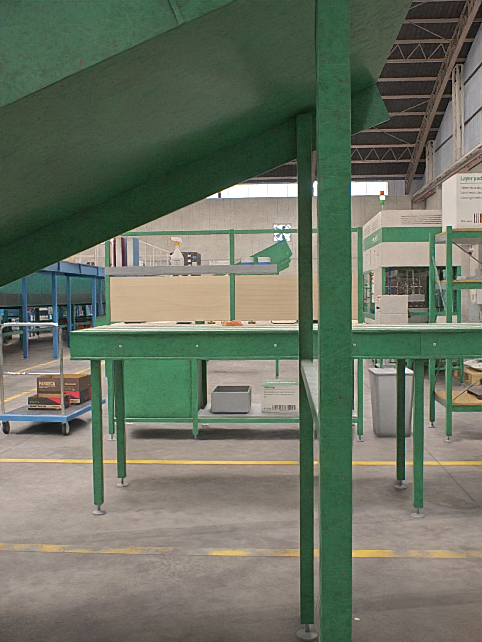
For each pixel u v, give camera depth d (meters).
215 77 1.426
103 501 3.305
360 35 1.534
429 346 3.123
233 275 4.835
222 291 4.846
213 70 1.381
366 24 1.477
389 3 1.405
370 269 10.062
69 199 1.904
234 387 5.408
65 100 1.225
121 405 3.741
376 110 2.033
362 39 1.567
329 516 0.891
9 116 1.193
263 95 1.688
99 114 1.363
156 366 4.959
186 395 4.952
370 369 5.160
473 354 3.110
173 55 1.226
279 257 8.363
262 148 2.061
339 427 0.885
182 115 1.585
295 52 1.473
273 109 1.852
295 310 4.816
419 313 8.929
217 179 2.075
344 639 0.897
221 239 34.421
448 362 4.755
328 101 0.868
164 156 1.871
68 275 14.109
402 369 3.628
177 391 4.956
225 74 1.432
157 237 34.640
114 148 1.620
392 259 8.921
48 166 1.549
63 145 1.454
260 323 4.976
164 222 34.583
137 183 2.044
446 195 5.058
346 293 0.877
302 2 1.224
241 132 1.954
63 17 0.864
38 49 0.868
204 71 1.366
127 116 1.441
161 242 34.636
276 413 5.024
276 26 1.286
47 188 1.714
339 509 0.890
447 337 3.115
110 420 4.958
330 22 0.864
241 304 4.841
